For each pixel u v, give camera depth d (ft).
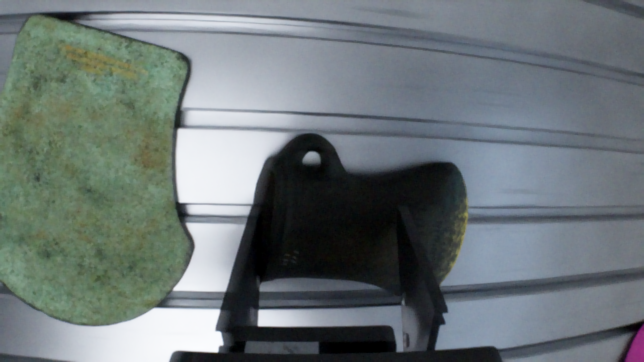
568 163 0.797
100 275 0.648
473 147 0.754
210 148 0.676
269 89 0.680
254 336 0.408
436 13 0.710
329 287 0.742
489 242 0.786
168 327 0.702
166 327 0.701
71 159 0.617
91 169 0.625
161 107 0.633
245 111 0.681
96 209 0.634
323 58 0.688
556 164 0.792
